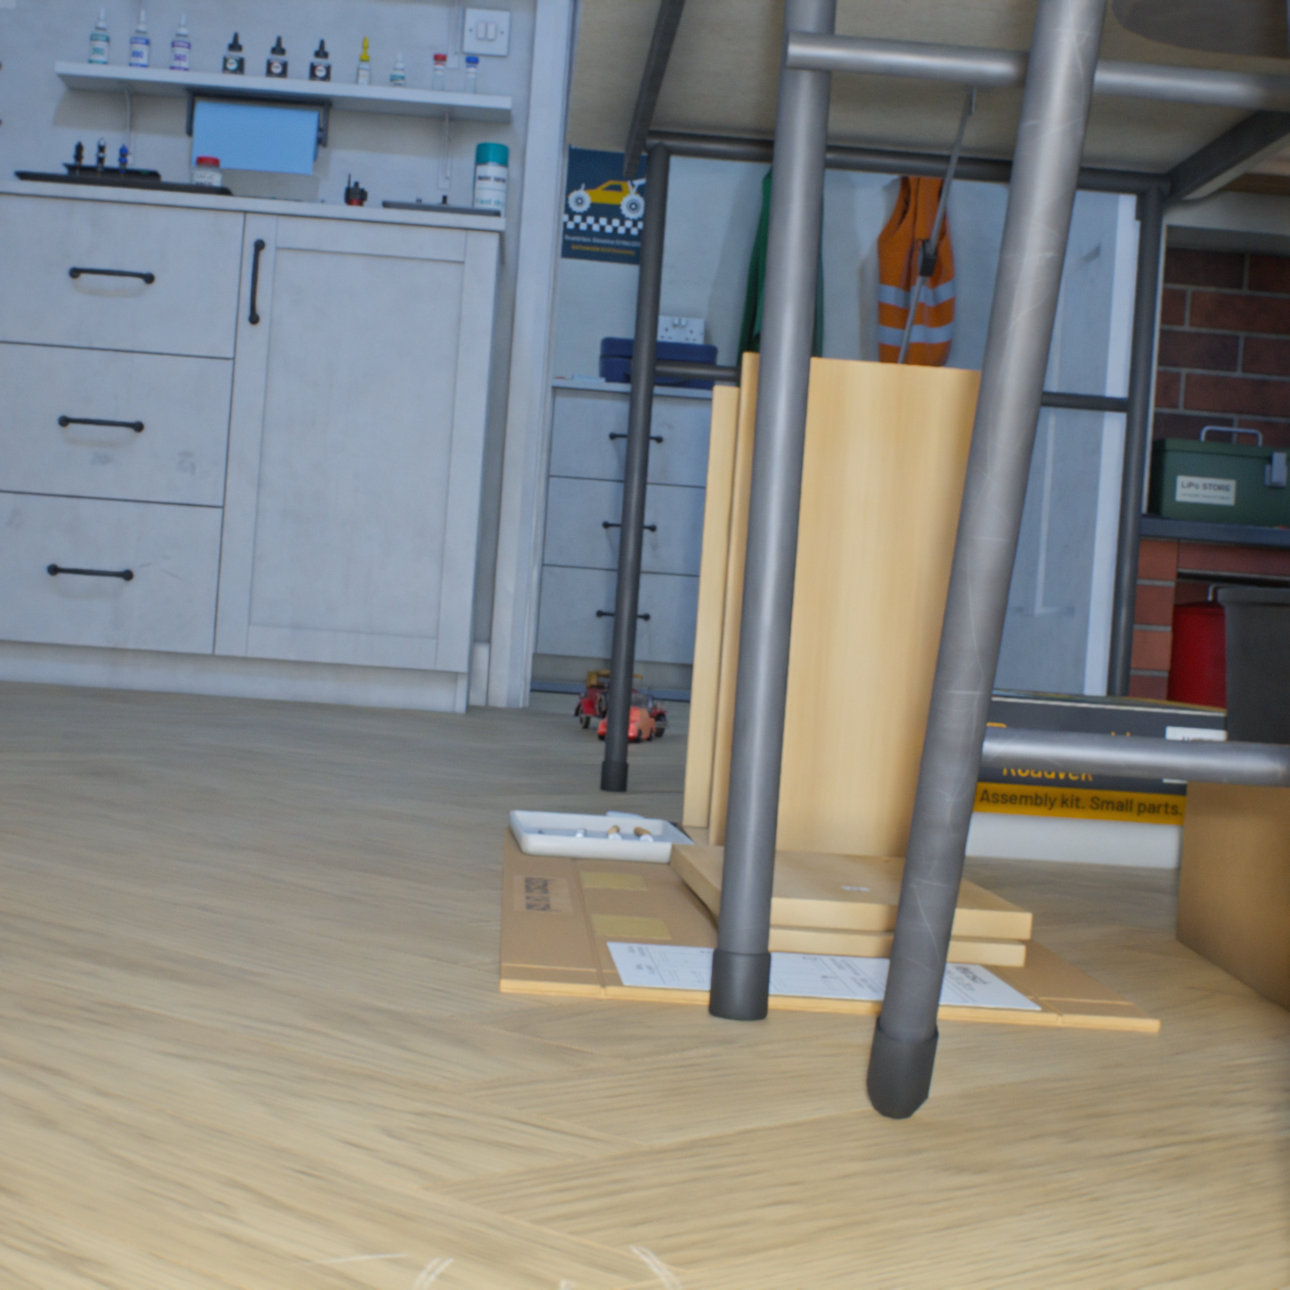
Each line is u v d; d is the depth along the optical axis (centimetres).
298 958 124.4
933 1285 70.0
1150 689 416.6
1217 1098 103.1
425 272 418.4
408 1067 97.4
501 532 460.0
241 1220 71.7
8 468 414.1
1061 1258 74.1
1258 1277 73.4
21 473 414.3
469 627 418.9
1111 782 212.2
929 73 113.0
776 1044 109.0
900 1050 92.0
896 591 172.9
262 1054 97.8
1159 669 416.7
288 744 299.6
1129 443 261.7
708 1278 69.1
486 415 421.9
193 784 228.7
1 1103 85.1
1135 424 261.4
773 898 138.6
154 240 415.0
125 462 415.2
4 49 454.8
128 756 259.1
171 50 445.6
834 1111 94.6
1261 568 417.4
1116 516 375.7
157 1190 74.5
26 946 121.5
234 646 416.7
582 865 175.0
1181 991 135.4
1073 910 173.6
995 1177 84.8
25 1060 93.0
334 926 137.5
